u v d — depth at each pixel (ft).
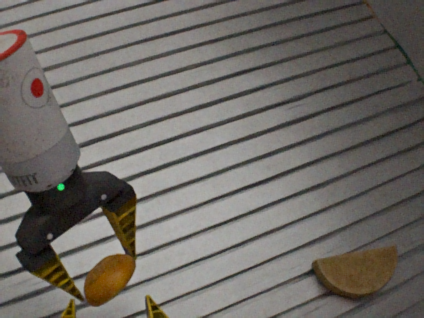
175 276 2.878
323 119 3.435
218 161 3.215
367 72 3.654
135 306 2.780
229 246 2.991
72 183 1.927
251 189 3.162
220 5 3.762
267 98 3.455
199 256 2.943
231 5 3.774
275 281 2.928
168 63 3.486
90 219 3.004
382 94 3.586
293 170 3.286
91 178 2.060
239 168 3.211
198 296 2.843
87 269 2.836
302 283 2.939
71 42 3.496
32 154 1.777
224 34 3.648
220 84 3.460
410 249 3.103
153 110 3.317
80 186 1.962
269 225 3.071
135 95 3.350
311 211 3.140
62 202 1.923
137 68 3.442
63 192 1.910
